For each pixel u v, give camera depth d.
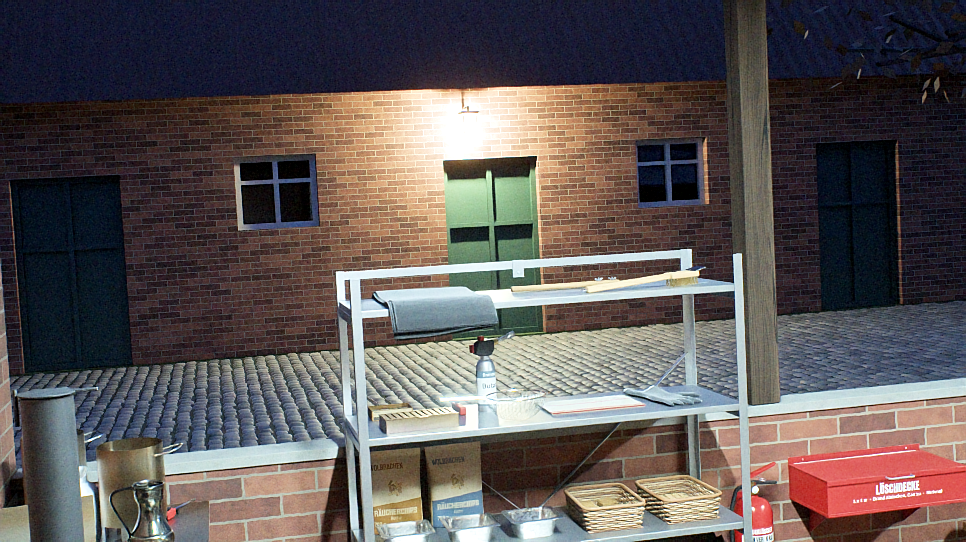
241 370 13.239
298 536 4.067
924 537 4.609
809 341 13.239
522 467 4.233
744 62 4.347
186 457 4.031
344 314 3.840
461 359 13.223
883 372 10.886
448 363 12.936
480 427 3.733
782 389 10.312
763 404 4.435
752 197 4.380
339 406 10.574
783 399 4.521
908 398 4.553
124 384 12.660
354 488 4.079
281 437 9.329
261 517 4.036
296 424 9.844
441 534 3.964
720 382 10.790
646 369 11.852
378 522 3.988
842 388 10.210
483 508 4.208
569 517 4.088
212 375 12.966
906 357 11.732
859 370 11.054
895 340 12.983
